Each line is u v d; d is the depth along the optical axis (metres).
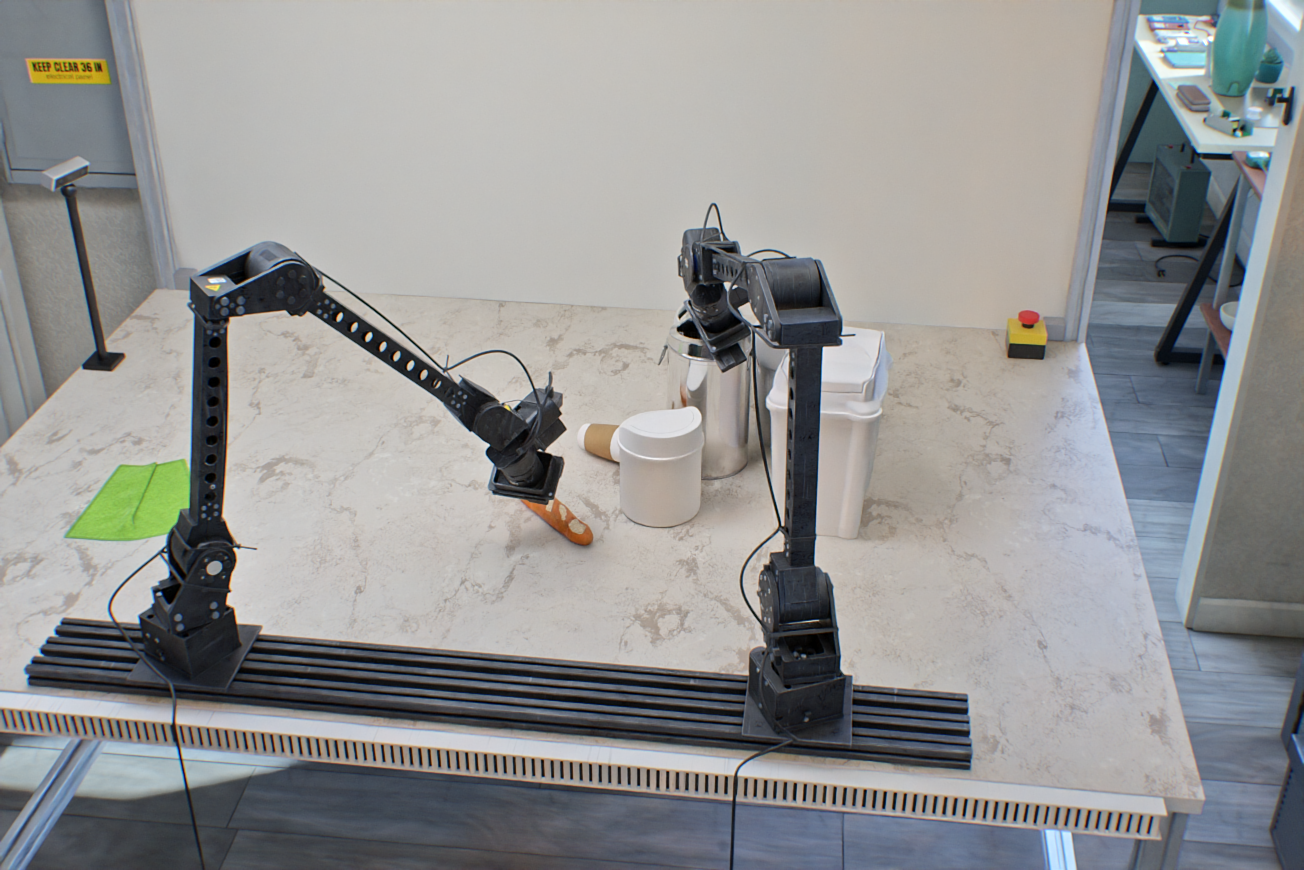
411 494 2.469
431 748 1.952
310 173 3.022
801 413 1.788
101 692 2.039
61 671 2.031
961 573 2.277
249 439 2.623
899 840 2.968
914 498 2.458
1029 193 2.846
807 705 1.909
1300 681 2.720
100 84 3.071
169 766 3.150
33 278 3.436
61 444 2.608
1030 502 2.448
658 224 2.978
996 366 2.858
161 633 2.002
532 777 1.959
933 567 2.291
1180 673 3.411
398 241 3.072
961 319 2.994
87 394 2.763
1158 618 3.588
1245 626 3.526
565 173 2.950
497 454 2.194
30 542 2.349
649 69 2.823
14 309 3.395
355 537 2.361
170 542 2.002
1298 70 2.956
